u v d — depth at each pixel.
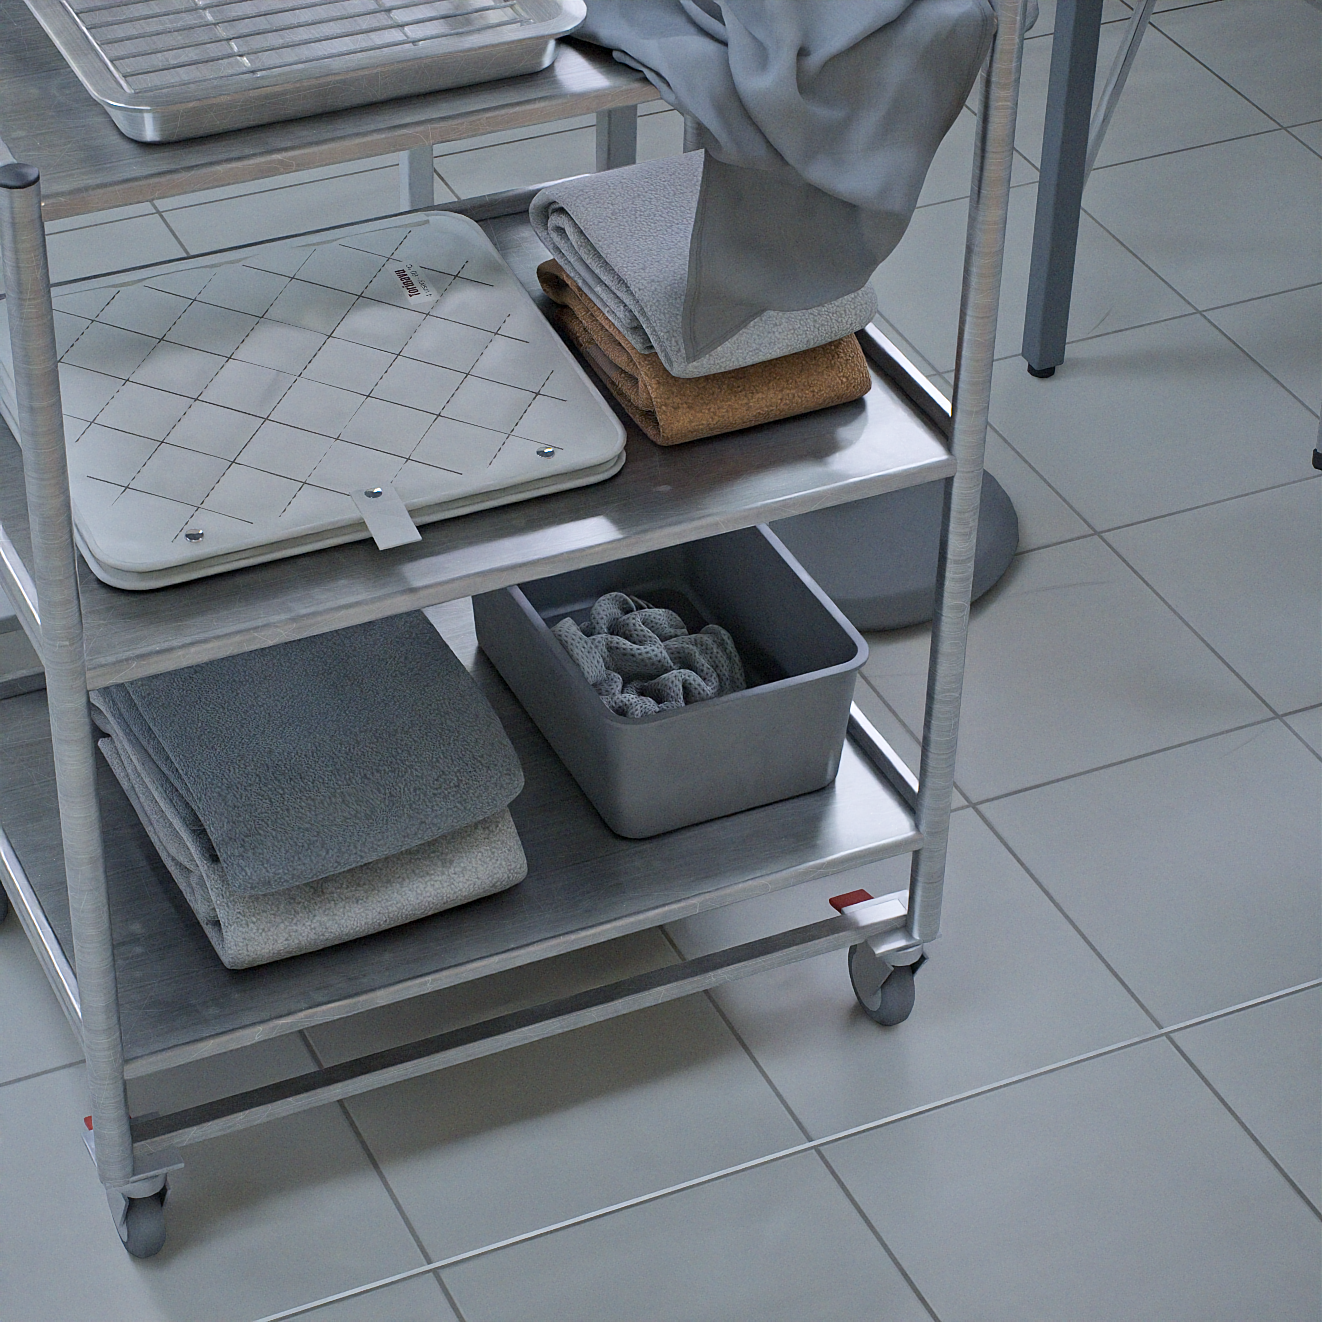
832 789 2.522
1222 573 3.103
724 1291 2.391
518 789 2.367
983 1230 2.443
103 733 2.557
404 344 2.320
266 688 2.401
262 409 2.256
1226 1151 2.512
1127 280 3.519
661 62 2.004
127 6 2.070
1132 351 3.408
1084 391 3.346
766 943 2.516
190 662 2.108
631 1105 2.537
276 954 2.339
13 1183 2.460
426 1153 2.493
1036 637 3.018
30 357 1.932
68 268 3.494
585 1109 2.533
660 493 2.248
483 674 2.626
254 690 2.399
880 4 2.057
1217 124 3.797
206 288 2.355
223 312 2.333
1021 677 2.971
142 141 1.935
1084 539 3.142
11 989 2.624
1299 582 3.094
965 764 2.872
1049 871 2.763
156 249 3.528
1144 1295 2.396
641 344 2.276
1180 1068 2.582
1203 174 3.704
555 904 2.412
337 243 2.404
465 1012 2.614
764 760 2.470
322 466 2.214
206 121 1.934
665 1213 2.450
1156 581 3.091
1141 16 3.348
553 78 2.013
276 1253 2.411
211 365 2.287
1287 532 3.158
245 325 2.324
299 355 2.301
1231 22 4.001
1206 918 2.720
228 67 2.009
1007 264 3.540
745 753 2.457
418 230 2.421
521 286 2.378
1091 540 3.141
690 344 2.154
